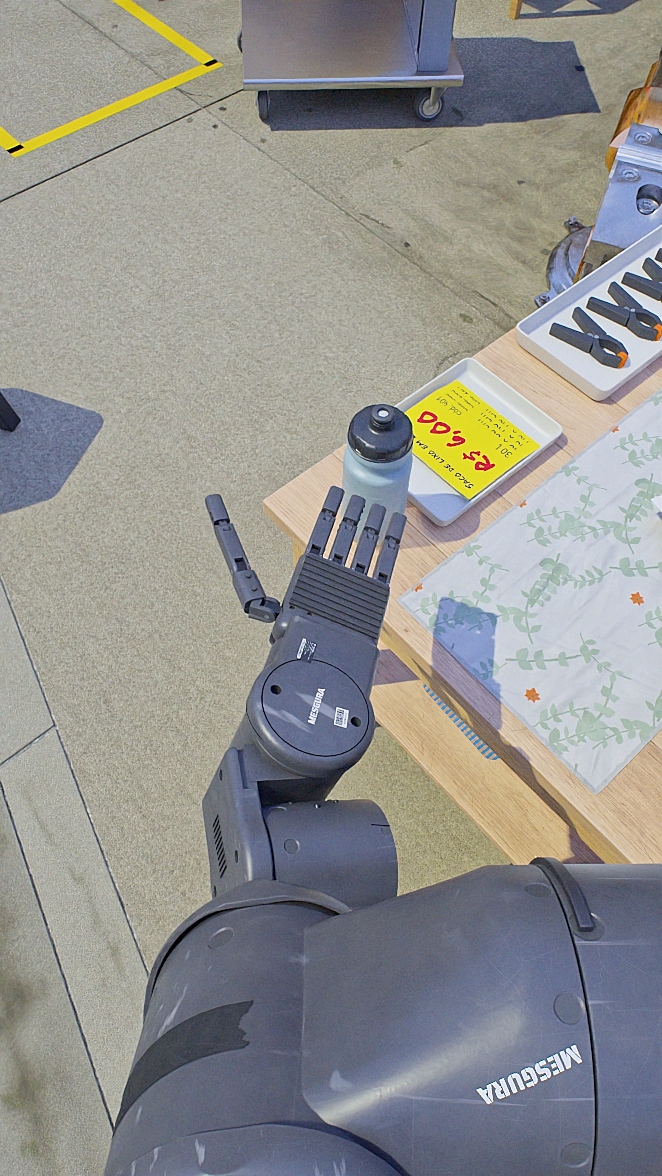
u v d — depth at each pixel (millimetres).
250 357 2129
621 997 240
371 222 2407
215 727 1630
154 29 2906
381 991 261
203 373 2099
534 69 2826
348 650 548
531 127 2657
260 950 300
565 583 949
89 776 1577
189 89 2727
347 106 2696
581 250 2225
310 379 2095
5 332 2157
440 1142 233
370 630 621
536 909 261
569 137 2634
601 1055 234
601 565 962
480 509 1000
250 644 1722
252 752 500
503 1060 234
